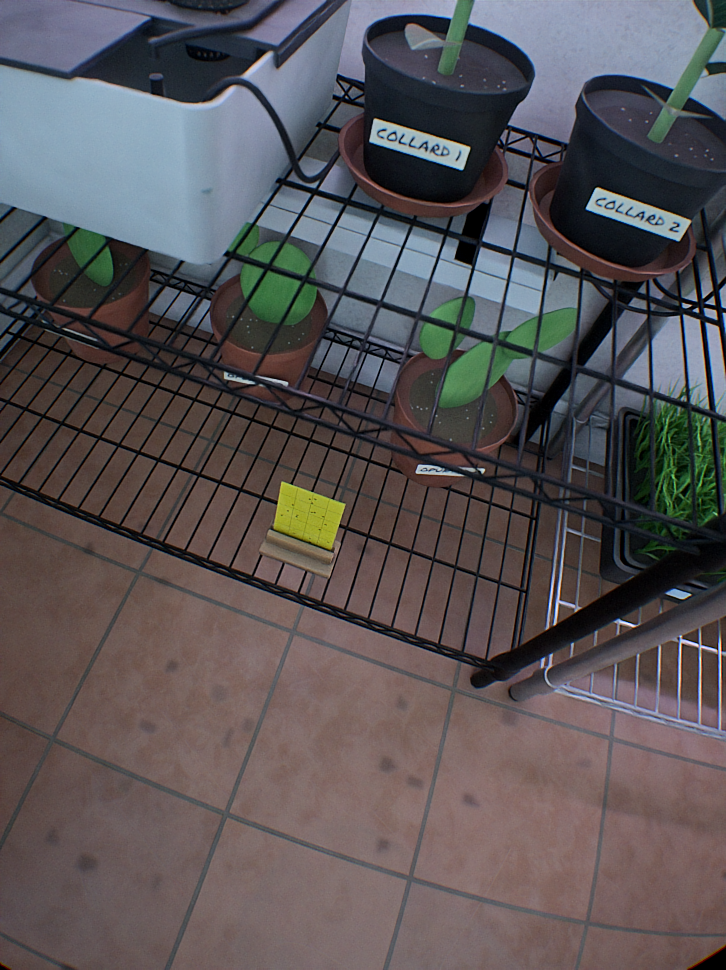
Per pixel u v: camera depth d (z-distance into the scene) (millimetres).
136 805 685
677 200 449
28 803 664
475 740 787
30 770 688
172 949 593
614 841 722
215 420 1043
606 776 774
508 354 705
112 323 836
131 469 964
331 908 645
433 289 919
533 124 678
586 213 497
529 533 870
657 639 522
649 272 492
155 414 1034
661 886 687
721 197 666
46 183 431
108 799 684
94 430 998
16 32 365
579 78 622
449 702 815
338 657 833
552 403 967
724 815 749
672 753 800
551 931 648
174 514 929
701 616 465
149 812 683
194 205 403
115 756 716
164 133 359
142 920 608
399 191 533
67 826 657
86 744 718
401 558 936
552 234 515
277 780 728
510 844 711
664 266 533
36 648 779
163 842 665
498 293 595
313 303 805
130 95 343
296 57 450
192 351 1128
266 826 693
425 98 442
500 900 668
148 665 791
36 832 646
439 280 605
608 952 631
